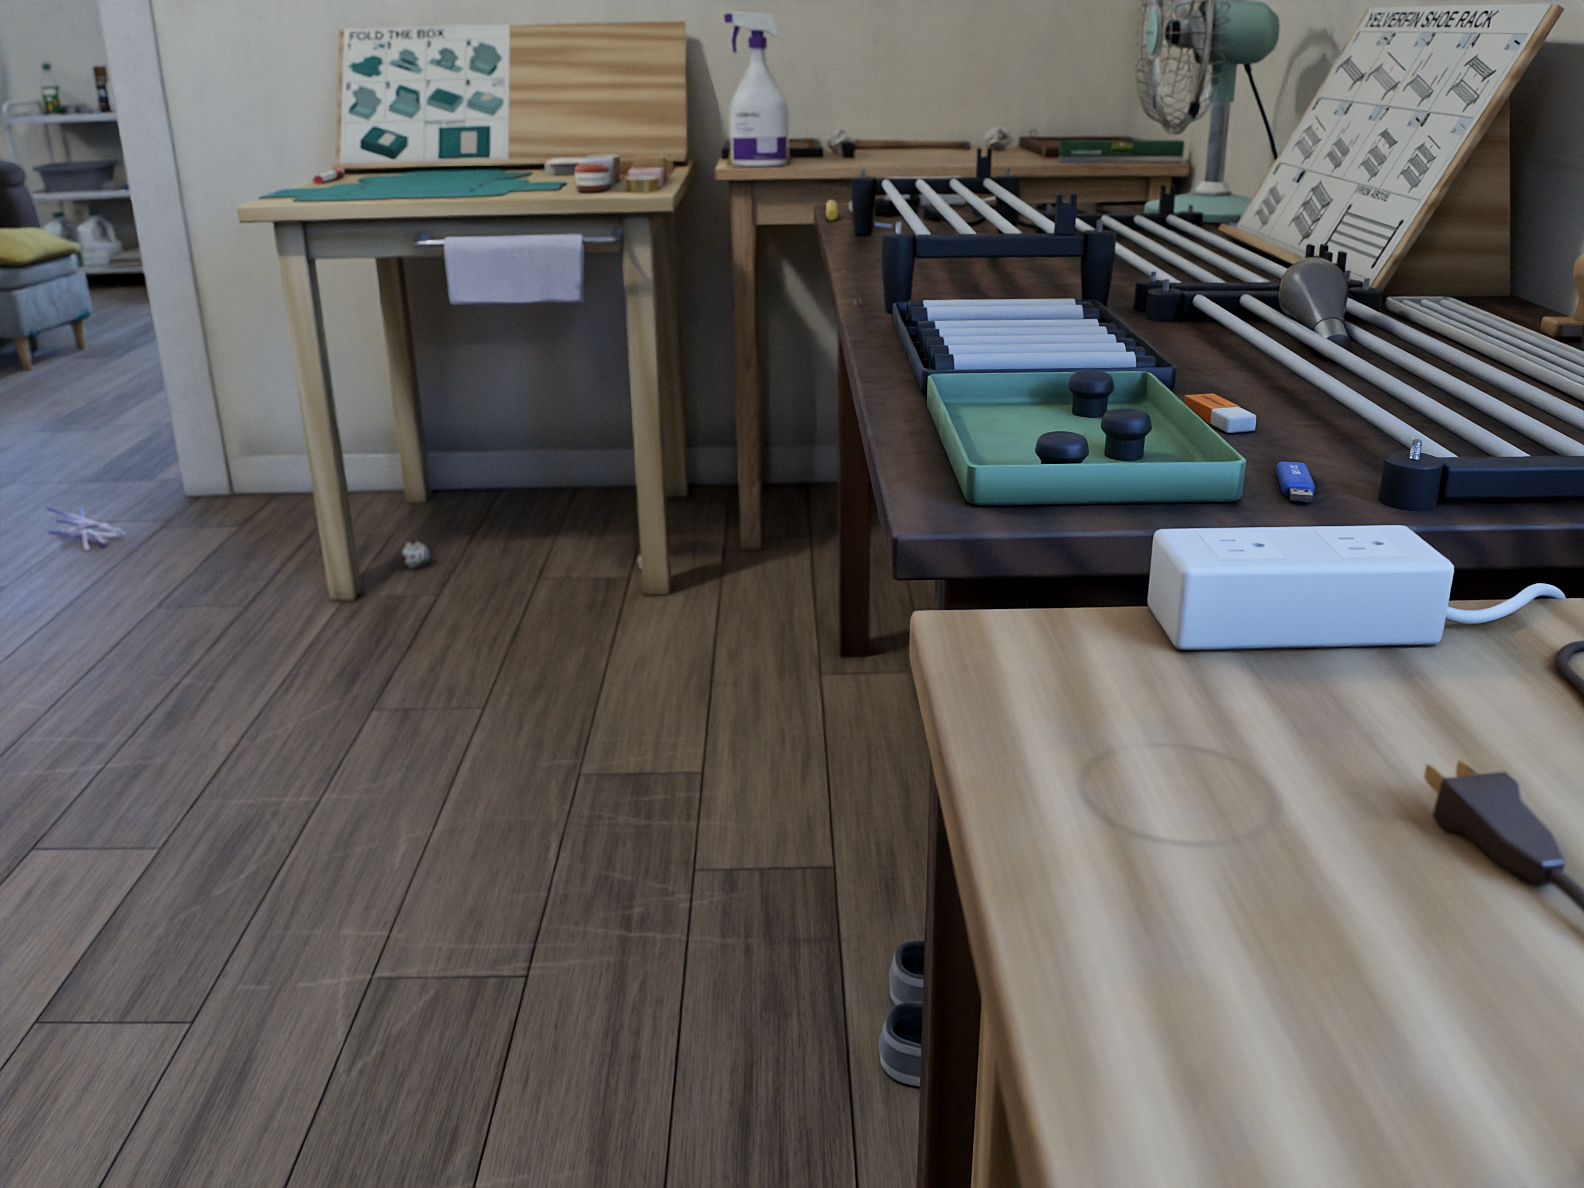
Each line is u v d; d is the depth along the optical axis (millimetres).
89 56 5902
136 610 2538
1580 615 617
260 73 2829
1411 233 1287
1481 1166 317
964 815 468
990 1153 645
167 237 2940
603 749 2025
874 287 1419
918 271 1510
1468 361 995
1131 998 378
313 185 2538
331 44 2810
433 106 2745
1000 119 2896
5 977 1534
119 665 2313
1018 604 793
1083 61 2852
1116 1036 363
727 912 1647
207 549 2838
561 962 1560
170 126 2860
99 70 5843
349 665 2304
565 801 1889
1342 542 595
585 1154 1288
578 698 2180
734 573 2672
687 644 2367
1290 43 2001
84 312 4677
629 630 2425
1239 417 896
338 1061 1408
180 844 1793
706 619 2466
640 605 2530
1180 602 577
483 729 2087
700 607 2517
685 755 2005
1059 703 544
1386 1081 345
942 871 865
